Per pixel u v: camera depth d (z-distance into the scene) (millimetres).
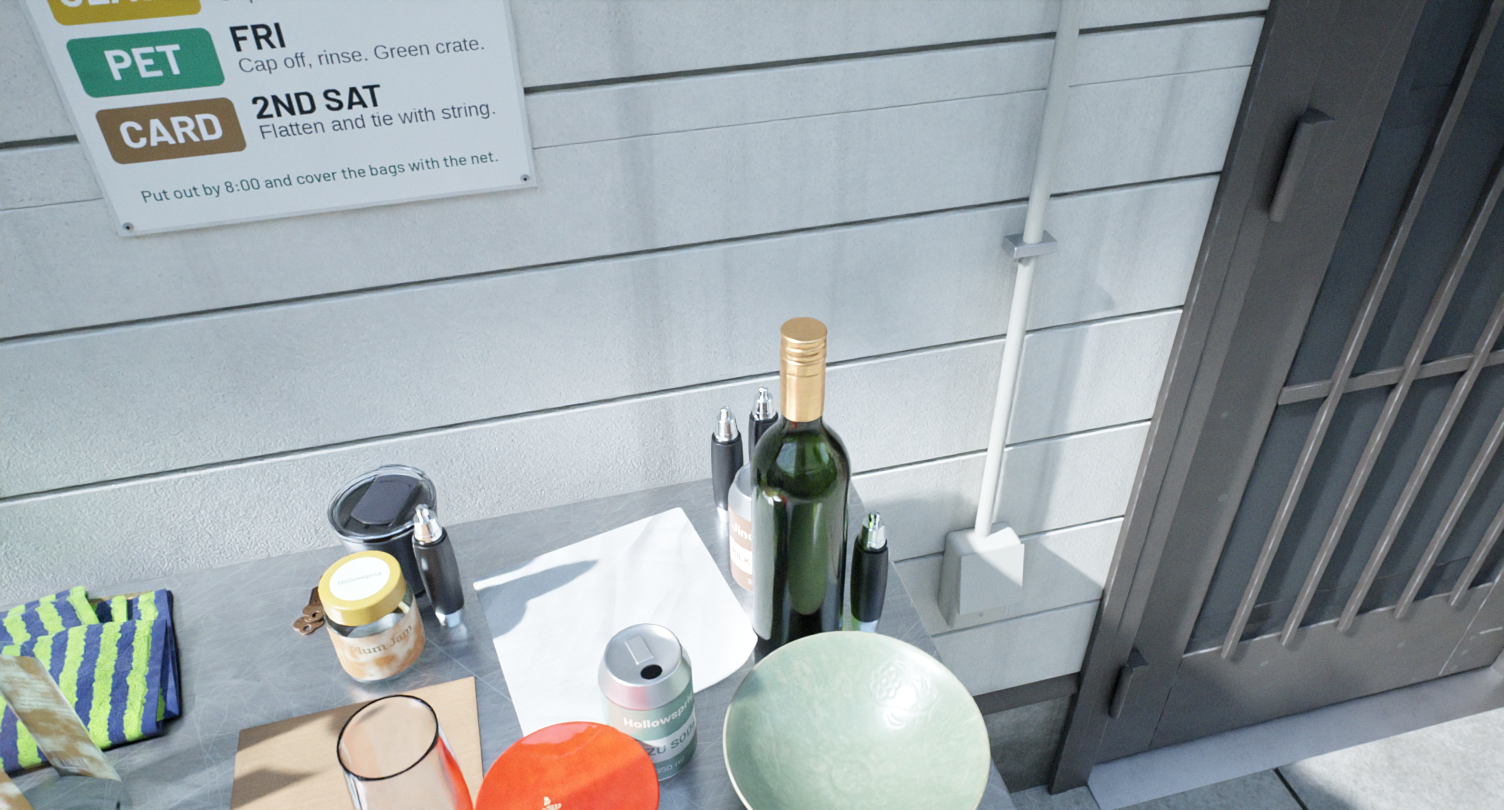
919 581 1249
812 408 698
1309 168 997
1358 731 1703
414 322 876
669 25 783
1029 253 963
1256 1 896
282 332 852
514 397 946
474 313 885
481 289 874
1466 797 1608
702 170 860
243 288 821
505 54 760
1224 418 1230
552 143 814
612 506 997
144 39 696
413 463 962
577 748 715
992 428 1103
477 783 757
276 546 979
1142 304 1072
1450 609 1640
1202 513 1330
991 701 1442
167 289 806
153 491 910
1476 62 998
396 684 835
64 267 777
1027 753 1567
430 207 820
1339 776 1641
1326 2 900
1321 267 1122
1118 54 893
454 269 857
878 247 949
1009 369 1049
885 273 968
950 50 855
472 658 854
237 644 870
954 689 754
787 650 782
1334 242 1105
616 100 807
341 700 823
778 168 876
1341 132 1019
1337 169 1046
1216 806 1604
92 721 786
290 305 842
